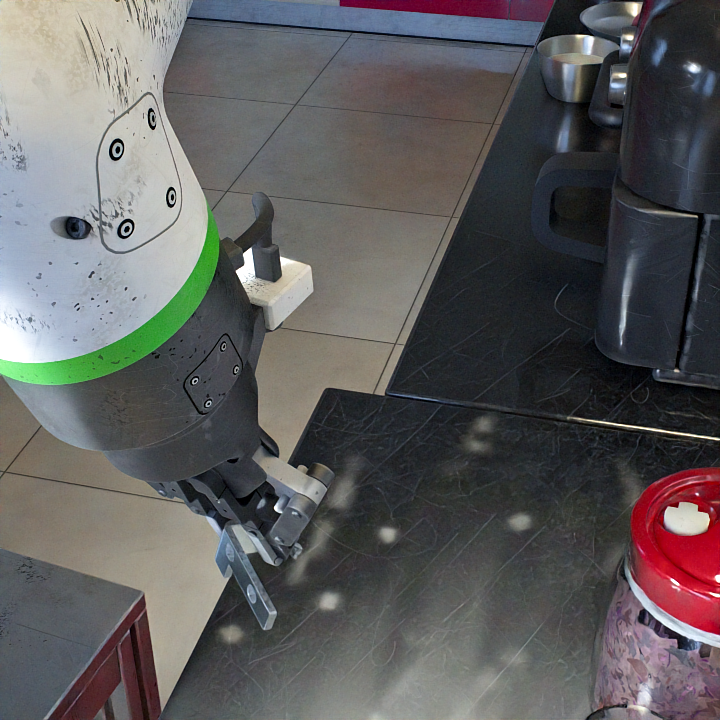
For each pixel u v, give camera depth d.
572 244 1.112
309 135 3.576
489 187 1.360
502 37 4.156
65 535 2.179
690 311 0.990
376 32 4.259
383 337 2.695
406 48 4.151
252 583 0.608
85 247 0.400
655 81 0.913
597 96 1.335
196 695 0.777
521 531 0.900
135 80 0.398
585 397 1.036
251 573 0.612
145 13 0.404
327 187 3.298
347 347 2.663
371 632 0.820
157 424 0.479
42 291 0.406
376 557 0.879
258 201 0.545
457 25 4.172
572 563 0.872
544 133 1.477
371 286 2.873
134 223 0.410
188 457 0.522
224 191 3.284
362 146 3.510
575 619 0.828
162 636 1.980
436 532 0.900
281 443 2.390
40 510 2.234
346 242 3.048
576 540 0.892
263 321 0.572
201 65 4.039
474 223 1.291
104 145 0.386
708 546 0.665
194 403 0.481
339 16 4.263
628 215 0.961
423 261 2.967
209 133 3.593
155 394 0.466
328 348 2.661
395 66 4.017
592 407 1.024
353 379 2.565
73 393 0.456
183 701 0.774
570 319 1.136
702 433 0.994
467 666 0.795
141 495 2.266
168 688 1.892
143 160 0.406
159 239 0.423
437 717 0.762
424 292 2.849
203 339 0.467
